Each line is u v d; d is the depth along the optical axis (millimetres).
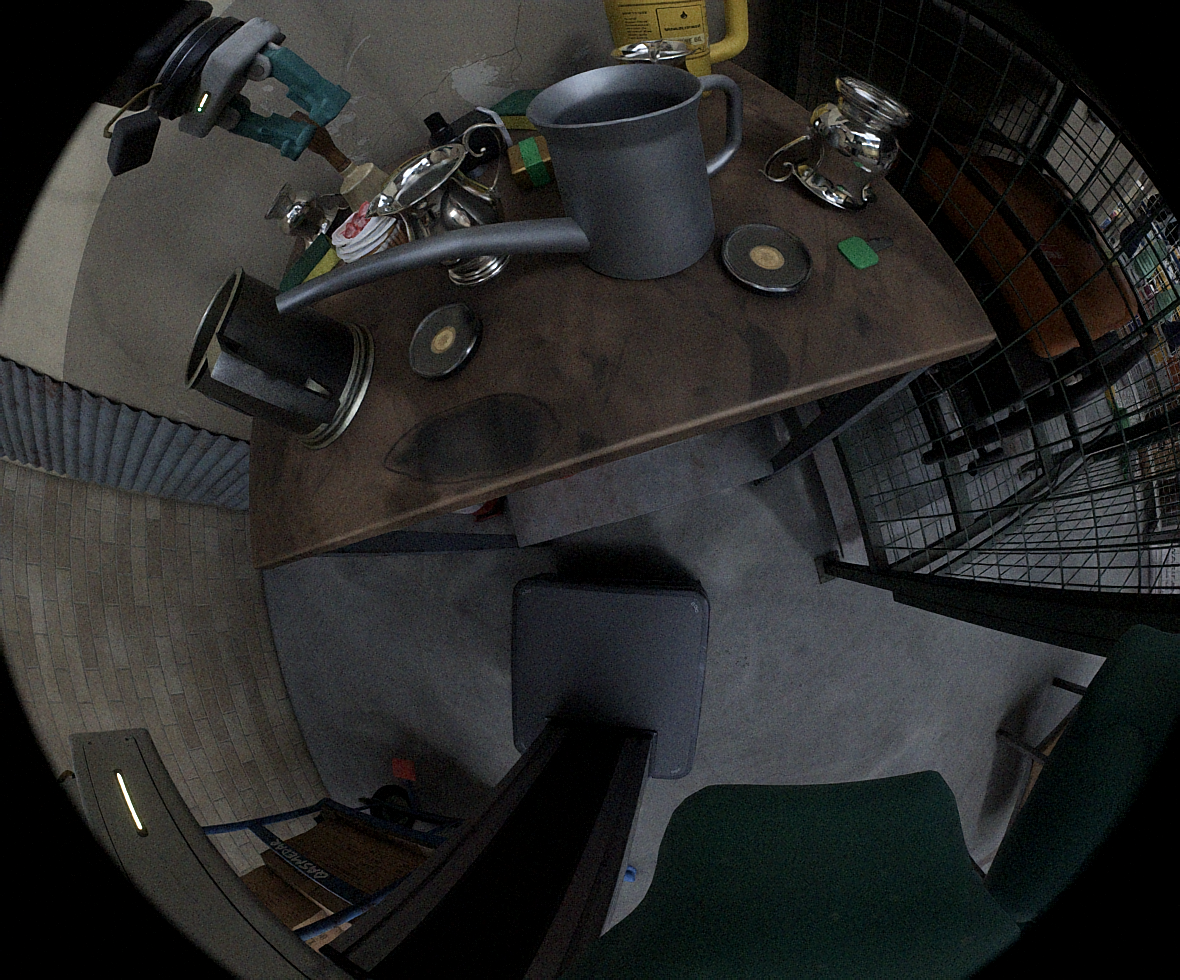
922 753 607
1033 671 516
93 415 252
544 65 256
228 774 567
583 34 218
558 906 187
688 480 722
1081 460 567
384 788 839
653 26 135
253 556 235
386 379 220
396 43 159
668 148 111
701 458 724
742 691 804
